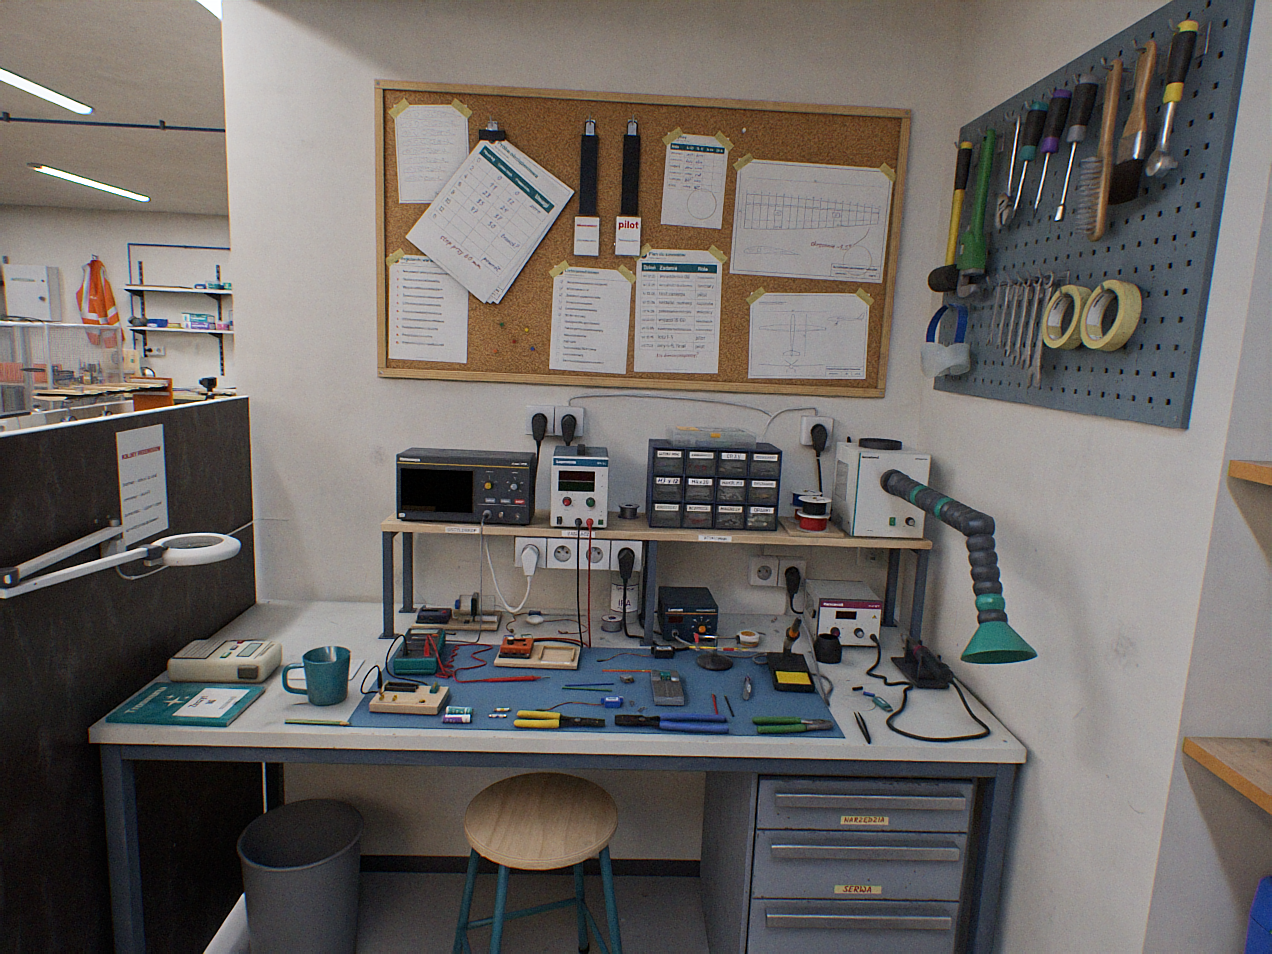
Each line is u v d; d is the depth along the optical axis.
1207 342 1.075
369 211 1.932
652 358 2.001
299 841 1.970
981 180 1.649
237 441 1.904
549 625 1.965
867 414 2.058
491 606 2.083
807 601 2.010
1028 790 1.479
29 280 6.824
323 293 1.960
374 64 1.879
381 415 2.014
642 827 2.227
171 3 2.329
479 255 1.934
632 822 2.224
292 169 1.910
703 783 2.212
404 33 1.870
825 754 1.438
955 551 1.822
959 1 1.901
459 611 2.001
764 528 1.887
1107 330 1.274
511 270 1.945
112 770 1.405
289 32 1.861
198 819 1.782
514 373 1.996
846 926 1.515
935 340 1.978
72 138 4.170
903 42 1.912
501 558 2.086
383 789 2.181
